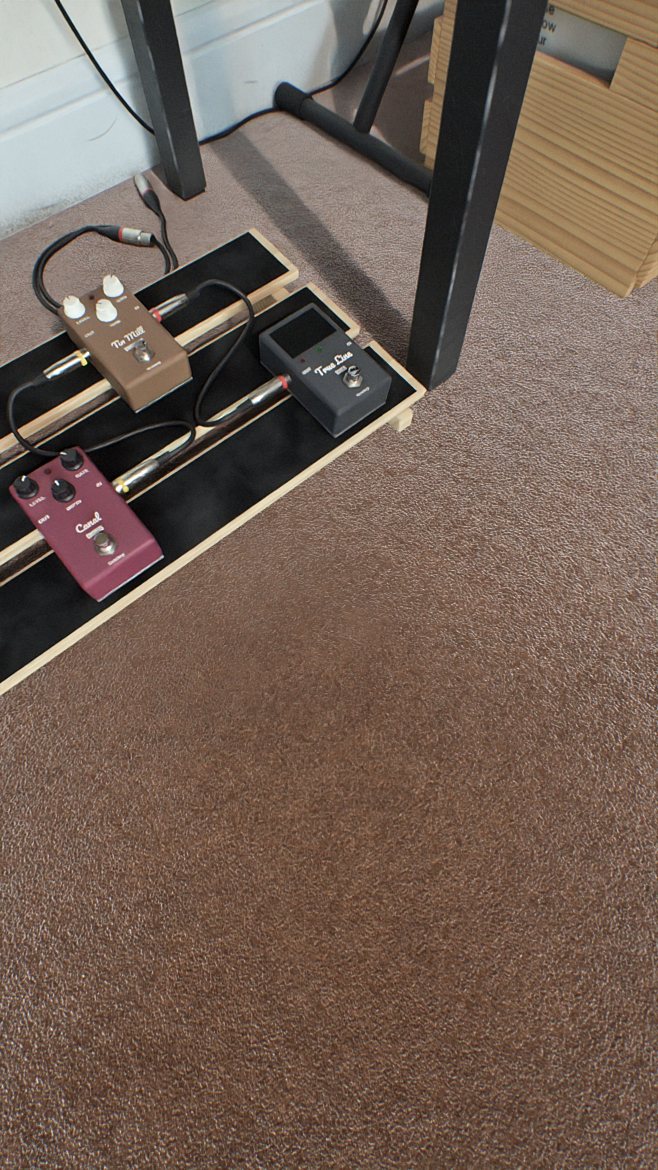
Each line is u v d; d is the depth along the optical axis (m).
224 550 0.550
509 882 0.420
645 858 0.423
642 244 0.624
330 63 0.902
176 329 0.597
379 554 0.542
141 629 0.518
